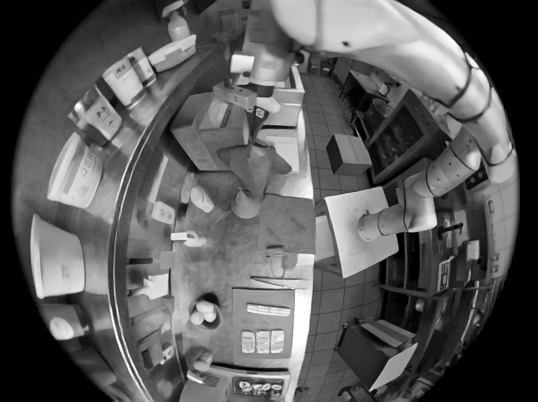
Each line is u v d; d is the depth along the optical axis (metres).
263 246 0.665
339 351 0.881
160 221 0.516
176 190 0.640
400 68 0.062
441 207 0.642
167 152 0.537
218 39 0.650
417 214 0.310
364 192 0.743
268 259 0.646
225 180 0.786
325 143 1.948
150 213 0.453
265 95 0.251
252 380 0.331
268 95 0.254
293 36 0.074
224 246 0.666
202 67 0.261
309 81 2.646
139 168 0.156
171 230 0.596
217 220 0.710
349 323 1.106
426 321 0.479
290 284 0.603
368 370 0.366
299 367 0.405
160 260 0.411
